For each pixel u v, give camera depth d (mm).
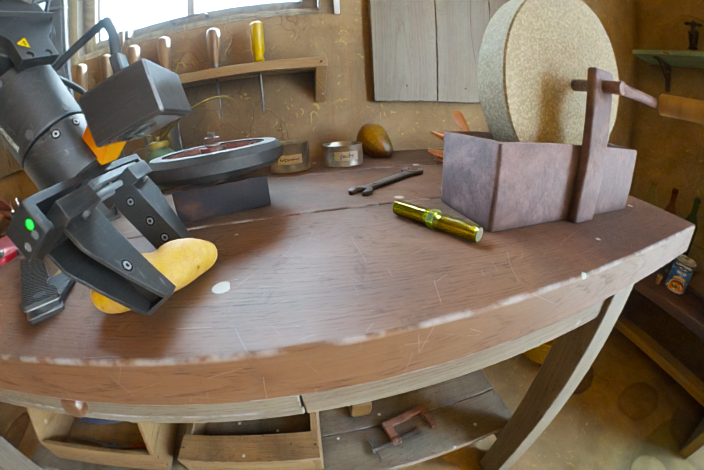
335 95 659
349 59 628
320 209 329
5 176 492
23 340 120
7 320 134
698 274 595
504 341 177
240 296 181
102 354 125
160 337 143
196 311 166
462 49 642
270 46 578
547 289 167
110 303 146
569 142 258
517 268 191
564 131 251
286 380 147
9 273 207
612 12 653
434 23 602
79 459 425
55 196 102
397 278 192
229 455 495
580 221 255
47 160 108
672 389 624
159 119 136
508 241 230
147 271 145
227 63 573
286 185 443
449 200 312
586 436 630
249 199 340
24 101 91
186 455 478
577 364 364
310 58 545
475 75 679
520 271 187
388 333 147
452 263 205
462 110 738
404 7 574
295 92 637
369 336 146
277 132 668
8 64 81
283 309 168
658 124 754
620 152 247
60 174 115
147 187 198
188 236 218
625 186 272
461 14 599
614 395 727
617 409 670
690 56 432
